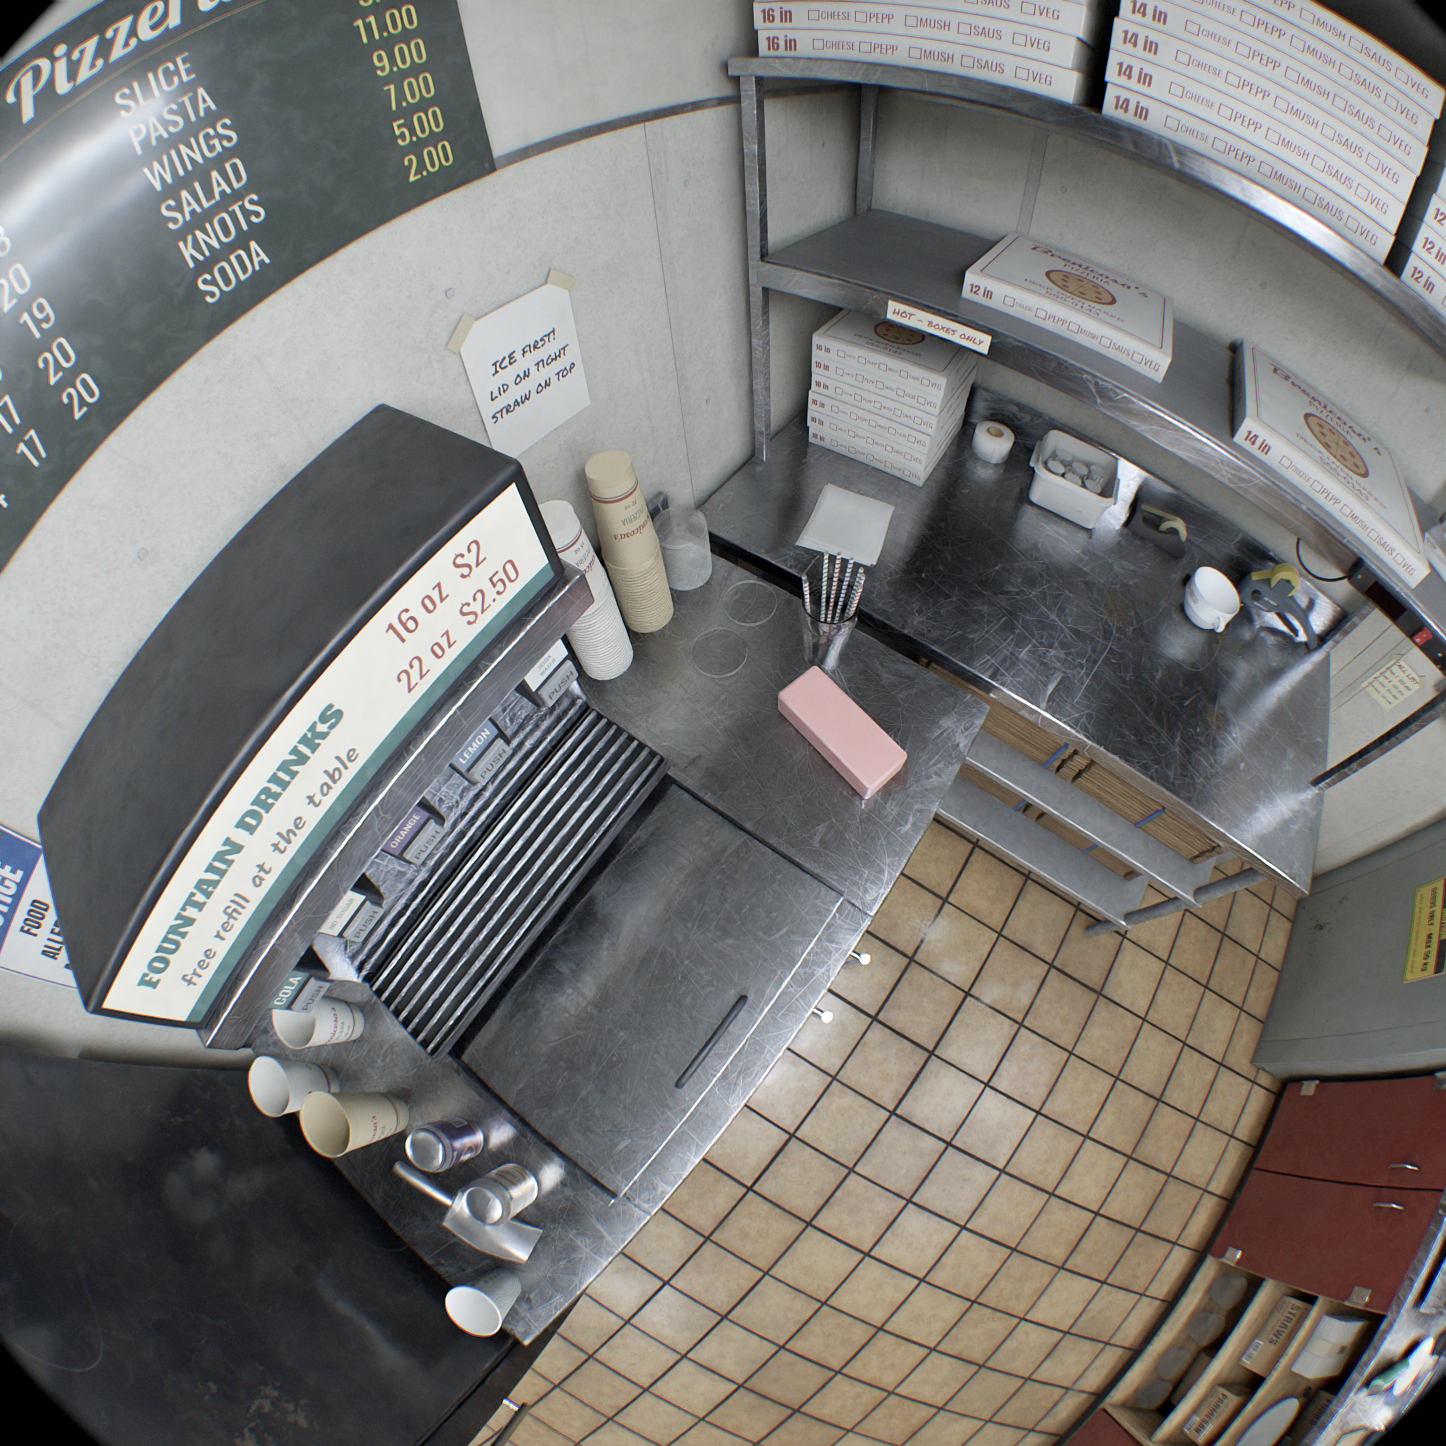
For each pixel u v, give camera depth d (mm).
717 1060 681
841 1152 1299
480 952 736
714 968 739
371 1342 327
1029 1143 1250
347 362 439
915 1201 1208
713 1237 1192
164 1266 202
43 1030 299
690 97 523
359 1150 609
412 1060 685
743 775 876
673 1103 655
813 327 1136
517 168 440
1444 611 426
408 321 468
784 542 1082
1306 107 170
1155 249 675
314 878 376
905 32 371
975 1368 886
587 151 486
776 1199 1243
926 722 900
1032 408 1130
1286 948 1376
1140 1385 643
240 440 384
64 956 336
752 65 486
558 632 509
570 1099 658
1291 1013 1168
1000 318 676
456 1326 450
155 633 340
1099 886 1366
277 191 265
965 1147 1271
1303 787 786
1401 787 940
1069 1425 668
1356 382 548
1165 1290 891
